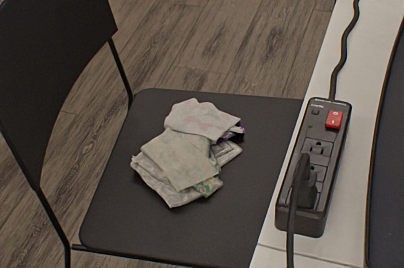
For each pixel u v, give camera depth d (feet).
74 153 6.100
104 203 3.696
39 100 3.387
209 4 7.820
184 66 6.975
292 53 7.053
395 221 2.121
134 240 3.499
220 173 3.822
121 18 7.689
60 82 3.636
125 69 6.983
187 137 3.842
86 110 6.532
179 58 7.080
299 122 2.728
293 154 2.432
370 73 2.938
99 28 3.986
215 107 4.220
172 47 7.230
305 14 7.577
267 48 7.138
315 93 2.857
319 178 2.341
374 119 2.721
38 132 3.333
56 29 3.584
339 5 3.343
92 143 6.186
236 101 4.276
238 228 3.526
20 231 5.462
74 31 3.756
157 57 7.111
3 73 3.018
